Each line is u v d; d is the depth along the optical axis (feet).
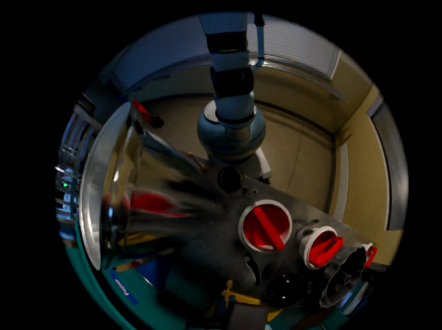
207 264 0.962
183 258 0.999
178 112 5.378
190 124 4.929
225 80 0.743
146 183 0.210
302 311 0.602
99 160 0.297
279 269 0.863
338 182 2.952
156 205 0.248
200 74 3.708
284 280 0.661
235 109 1.136
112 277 0.485
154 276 0.945
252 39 1.250
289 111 4.245
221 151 2.238
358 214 1.520
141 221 0.199
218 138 1.993
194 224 0.529
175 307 0.788
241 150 2.215
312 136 4.020
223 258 0.961
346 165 2.522
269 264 0.892
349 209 1.978
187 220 0.440
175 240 0.412
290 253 0.888
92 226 0.210
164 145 0.313
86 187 0.221
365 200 1.362
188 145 4.620
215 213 0.876
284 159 3.954
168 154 0.323
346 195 2.275
